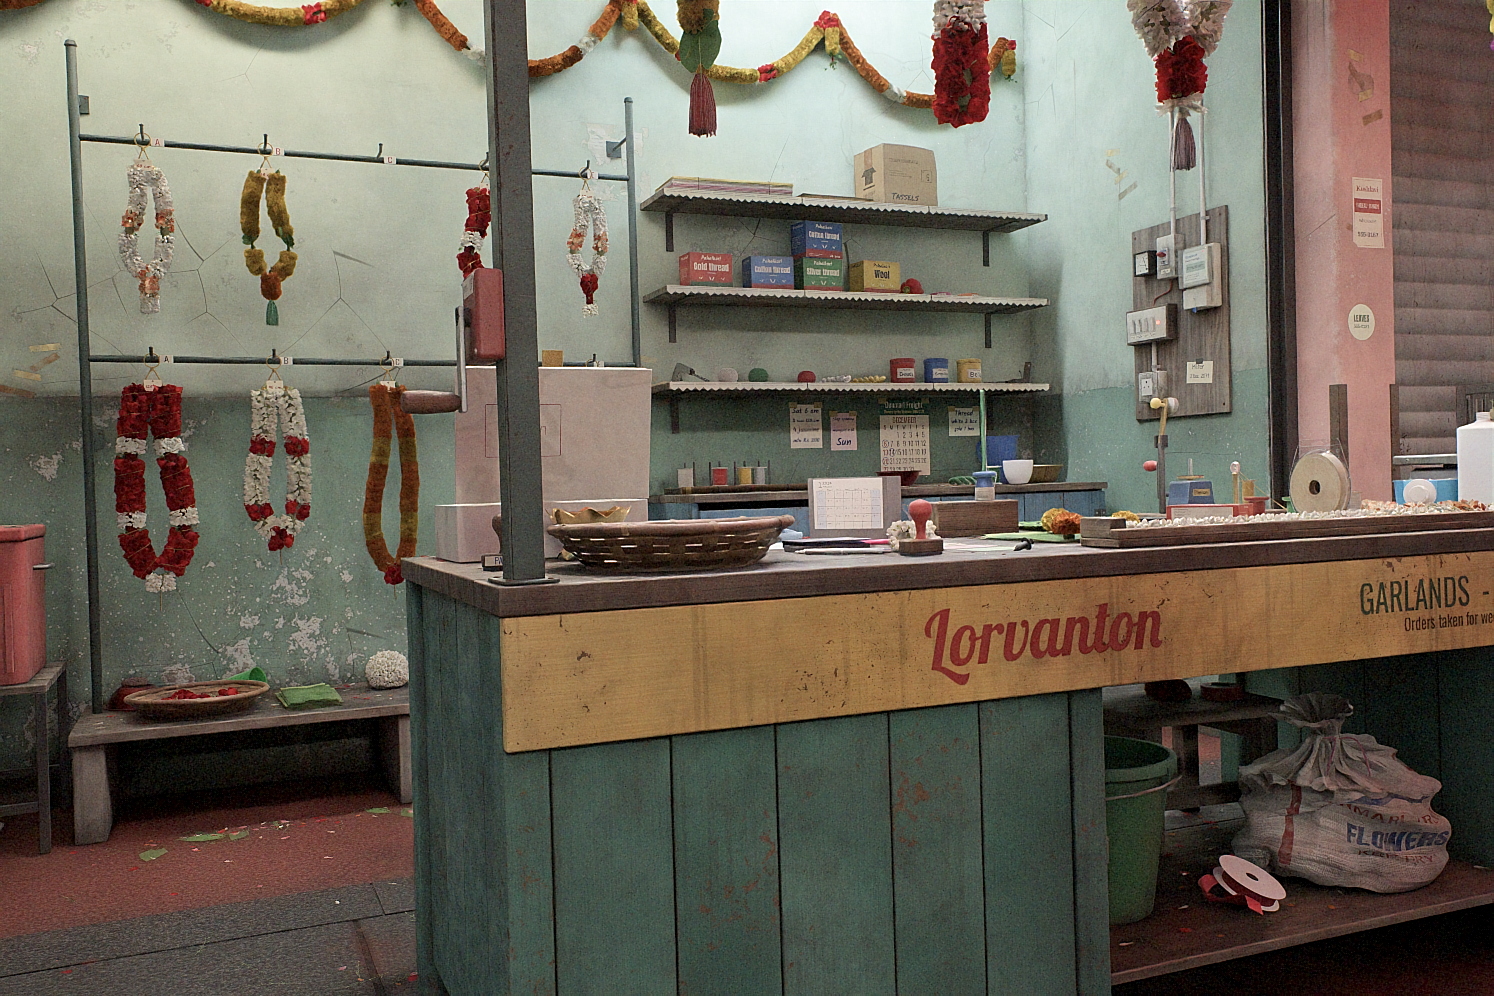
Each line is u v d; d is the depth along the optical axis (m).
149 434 3.584
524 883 1.422
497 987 1.574
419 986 2.080
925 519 1.729
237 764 3.676
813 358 4.402
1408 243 3.807
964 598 1.629
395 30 3.846
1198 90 1.743
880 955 1.607
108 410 3.544
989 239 4.686
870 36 4.487
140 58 3.575
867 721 1.599
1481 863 2.232
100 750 3.111
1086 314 4.452
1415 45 3.822
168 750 3.605
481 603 1.480
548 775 1.433
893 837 1.616
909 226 4.537
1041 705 1.704
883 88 4.452
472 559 1.905
